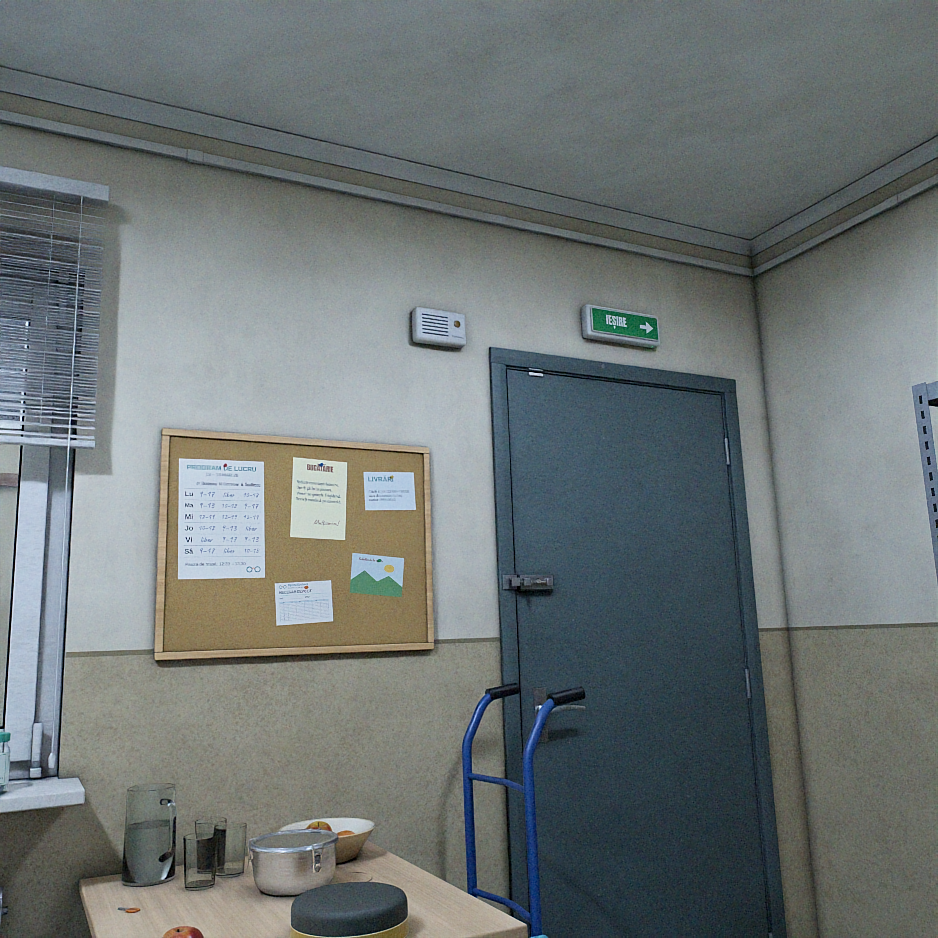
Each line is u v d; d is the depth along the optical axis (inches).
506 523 100.91
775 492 121.99
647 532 110.69
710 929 104.18
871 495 108.16
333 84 88.18
